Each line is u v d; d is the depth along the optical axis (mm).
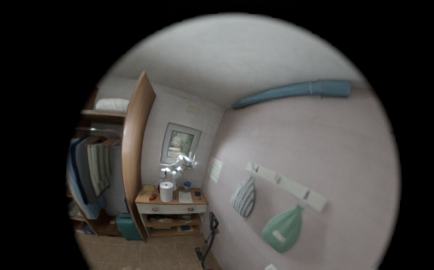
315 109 278
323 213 279
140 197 707
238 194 681
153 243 855
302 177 400
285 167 490
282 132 498
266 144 608
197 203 1188
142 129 600
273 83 397
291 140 450
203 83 570
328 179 277
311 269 223
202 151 1389
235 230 803
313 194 330
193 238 1394
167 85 513
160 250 830
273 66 231
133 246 566
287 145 475
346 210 179
